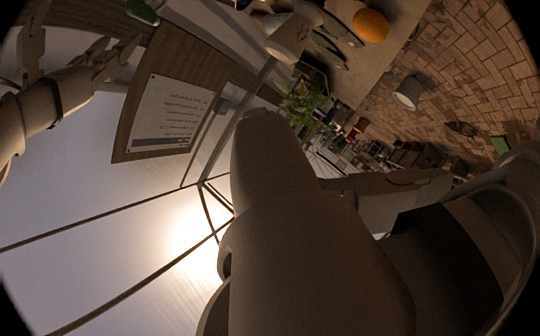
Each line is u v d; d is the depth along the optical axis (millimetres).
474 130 908
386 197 68
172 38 457
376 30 197
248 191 67
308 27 261
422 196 71
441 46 635
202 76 705
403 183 70
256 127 93
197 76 682
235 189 73
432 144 2192
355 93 744
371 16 185
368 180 80
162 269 715
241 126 100
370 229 77
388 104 2479
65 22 125
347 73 589
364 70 466
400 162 2930
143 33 367
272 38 266
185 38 498
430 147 2255
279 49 270
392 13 172
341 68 562
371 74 455
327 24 335
